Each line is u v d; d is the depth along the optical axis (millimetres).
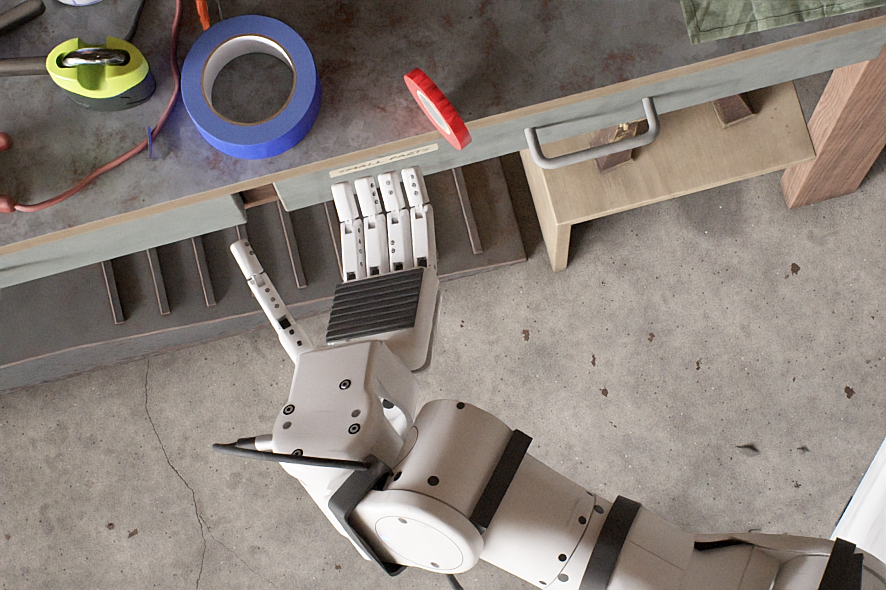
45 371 2672
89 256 2002
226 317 2643
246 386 2745
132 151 1870
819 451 2705
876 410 2712
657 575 1487
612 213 2502
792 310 2740
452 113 1796
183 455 2731
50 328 2594
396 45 1886
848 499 2499
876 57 2040
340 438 1501
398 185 1679
